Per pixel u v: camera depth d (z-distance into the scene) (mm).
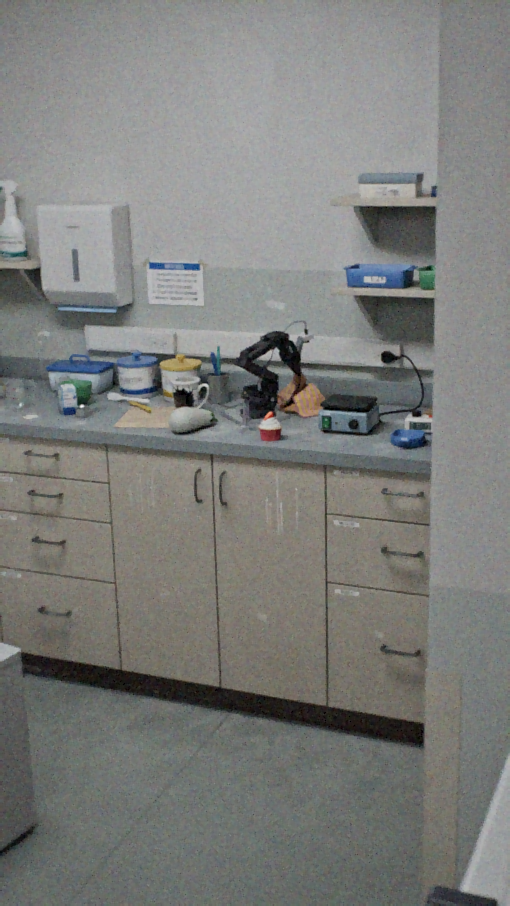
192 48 3594
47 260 3855
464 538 1168
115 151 3793
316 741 3398
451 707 1226
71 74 3777
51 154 3887
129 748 3387
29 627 3749
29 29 3790
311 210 3592
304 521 3254
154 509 3436
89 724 3527
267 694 3465
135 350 3942
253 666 3456
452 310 1108
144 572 3514
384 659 3278
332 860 2854
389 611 3229
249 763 3292
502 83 1033
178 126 3684
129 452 3414
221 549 3385
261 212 3657
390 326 3598
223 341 3801
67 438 3470
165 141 3716
